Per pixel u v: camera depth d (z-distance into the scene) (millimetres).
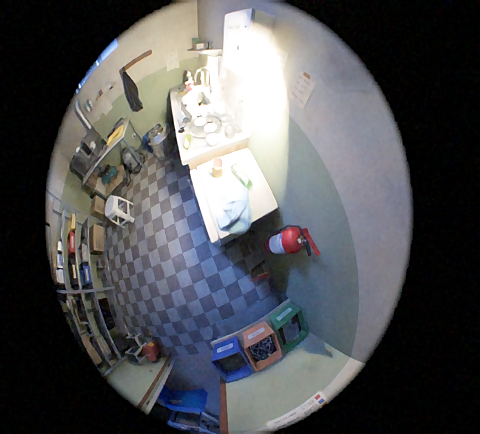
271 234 855
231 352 619
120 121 928
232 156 865
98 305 572
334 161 290
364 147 133
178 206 1610
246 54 269
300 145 437
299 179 533
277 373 425
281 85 345
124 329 887
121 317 956
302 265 702
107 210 1021
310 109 288
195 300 1304
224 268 1439
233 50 300
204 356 1053
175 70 949
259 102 555
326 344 375
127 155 1371
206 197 768
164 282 1326
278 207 835
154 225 1514
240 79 566
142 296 1218
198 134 837
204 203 760
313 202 481
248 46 226
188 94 1059
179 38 458
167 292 1293
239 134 860
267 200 788
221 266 1444
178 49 634
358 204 223
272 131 584
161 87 1083
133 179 1692
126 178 1651
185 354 1029
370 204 164
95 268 980
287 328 709
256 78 408
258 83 456
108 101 544
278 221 897
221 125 854
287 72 266
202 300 1311
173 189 1673
